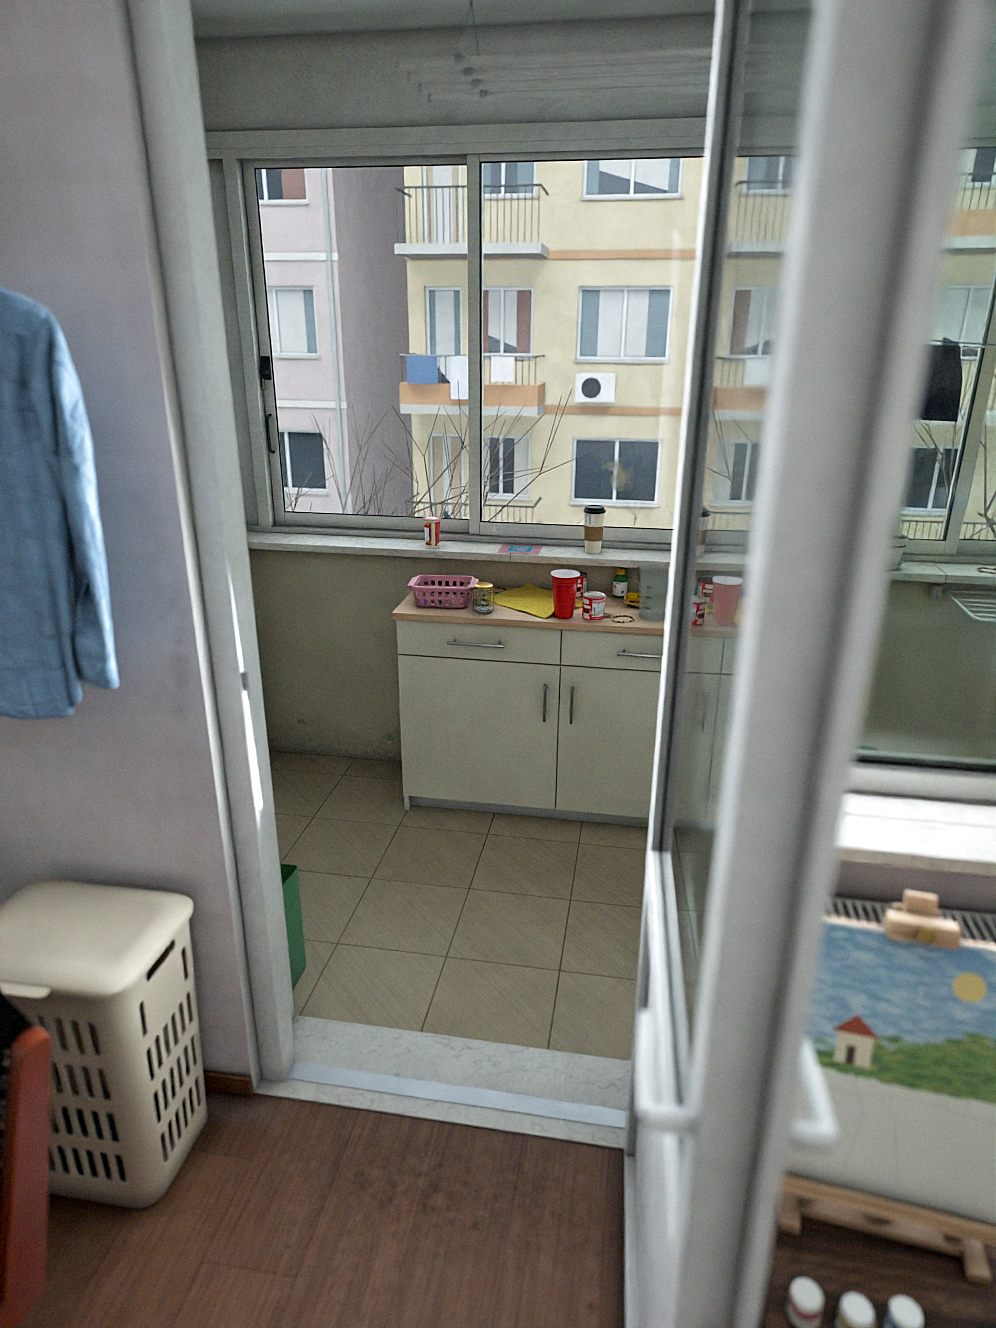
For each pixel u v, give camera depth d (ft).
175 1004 5.820
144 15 4.305
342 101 9.422
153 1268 5.496
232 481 5.283
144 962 5.327
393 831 10.266
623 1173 6.121
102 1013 5.177
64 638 4.789
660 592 10.451
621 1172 6.128
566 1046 7.195
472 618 9.562
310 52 9.308
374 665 11.462
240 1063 6.648
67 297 4.741
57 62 4.328
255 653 6.217
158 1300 5.319
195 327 4.811
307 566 11.114
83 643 4.821
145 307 4.687
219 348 5.022
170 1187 6.006
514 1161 6.201
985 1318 3.842
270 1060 6.767
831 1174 4.163
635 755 9.862
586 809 10.223
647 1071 2.623
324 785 11.297
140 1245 5.632
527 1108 6.598
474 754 10.213
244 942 6.372
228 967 6.315
